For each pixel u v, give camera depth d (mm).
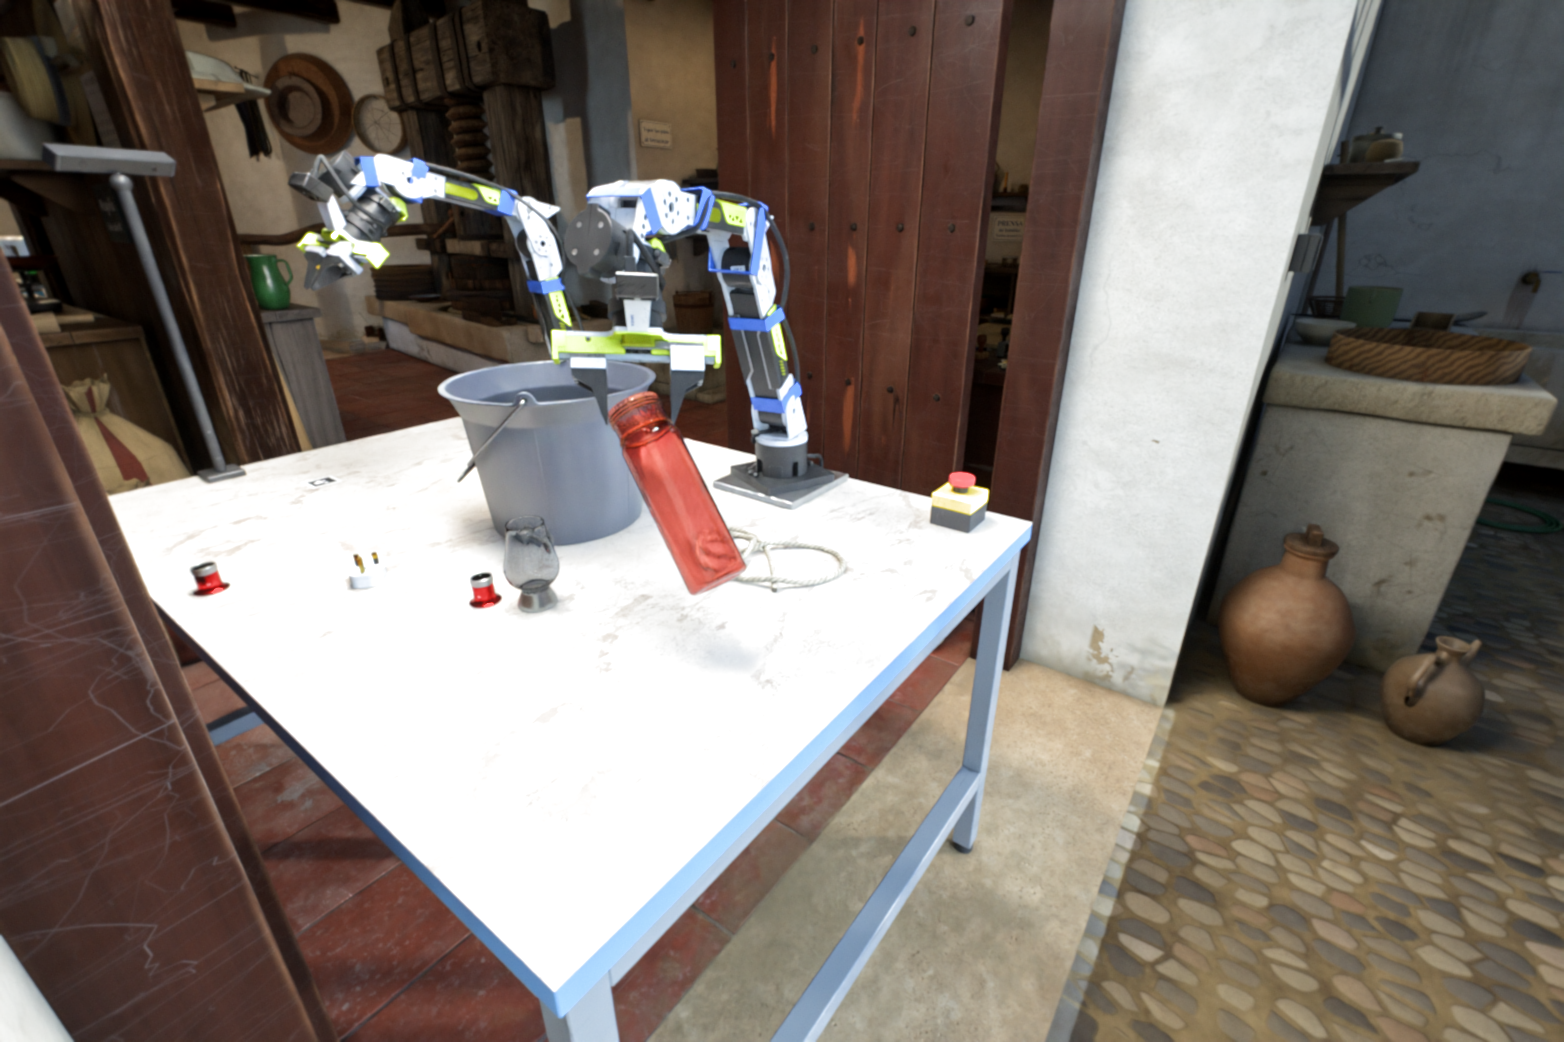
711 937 1231
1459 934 1237
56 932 354
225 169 6839
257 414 1912
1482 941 1225
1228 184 1380
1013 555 1079
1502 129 3300
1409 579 1835
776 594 910
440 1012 1114
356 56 6071
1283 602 1670
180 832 388
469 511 1165
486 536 1074
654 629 833
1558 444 3030
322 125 6180
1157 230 1475
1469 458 1688
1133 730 1728
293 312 2680
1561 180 3244
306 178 1060
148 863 379
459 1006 1123
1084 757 1641
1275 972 1174
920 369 1776
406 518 1138
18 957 344
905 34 1543
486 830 560
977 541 1060
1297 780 1575
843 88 1680
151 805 374
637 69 4614
